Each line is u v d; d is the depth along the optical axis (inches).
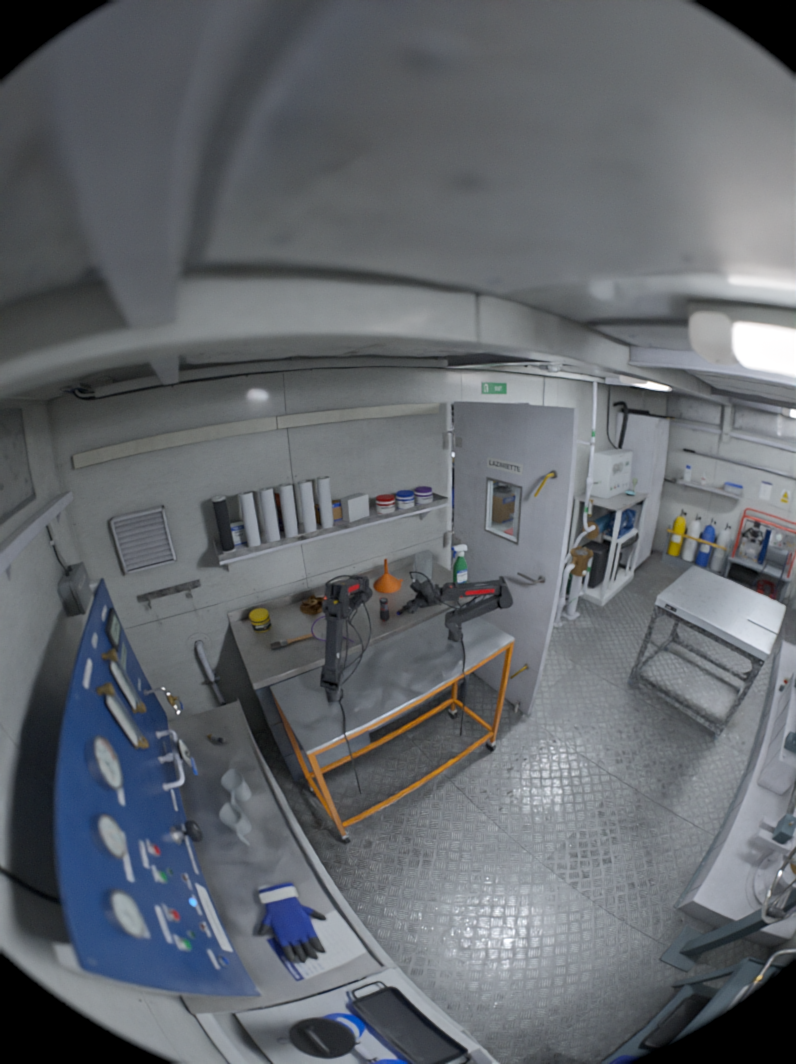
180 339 14.12
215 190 7.00
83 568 43.67
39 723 19.95
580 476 133.05
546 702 87.35
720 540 128.05
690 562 144.11
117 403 47.62
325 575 80.36
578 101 3.10
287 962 14.08
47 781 16.14
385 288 19.25
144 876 12.20
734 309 13.99
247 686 75.46
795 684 48.31
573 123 3.89
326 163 6.13
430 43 2.23
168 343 13.91
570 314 27.82
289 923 18.24
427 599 61.17
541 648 76.28
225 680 71.86
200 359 37.12
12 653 19.98
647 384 69.51
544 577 72.34
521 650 82.22
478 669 99.15
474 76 3.12
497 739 77.75
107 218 3.95
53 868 8.56
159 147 2.65
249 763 39.57
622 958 18.22
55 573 36.78
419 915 37.10
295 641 64.23
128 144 2.22
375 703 49.85
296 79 3.13
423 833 55.03
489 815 57.77
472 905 38.26
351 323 18.82
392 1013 11.29
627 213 7.29
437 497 85.78
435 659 58.97
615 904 30.75
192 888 17.21
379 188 7.66
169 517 58.15
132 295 8.74
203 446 58.81
